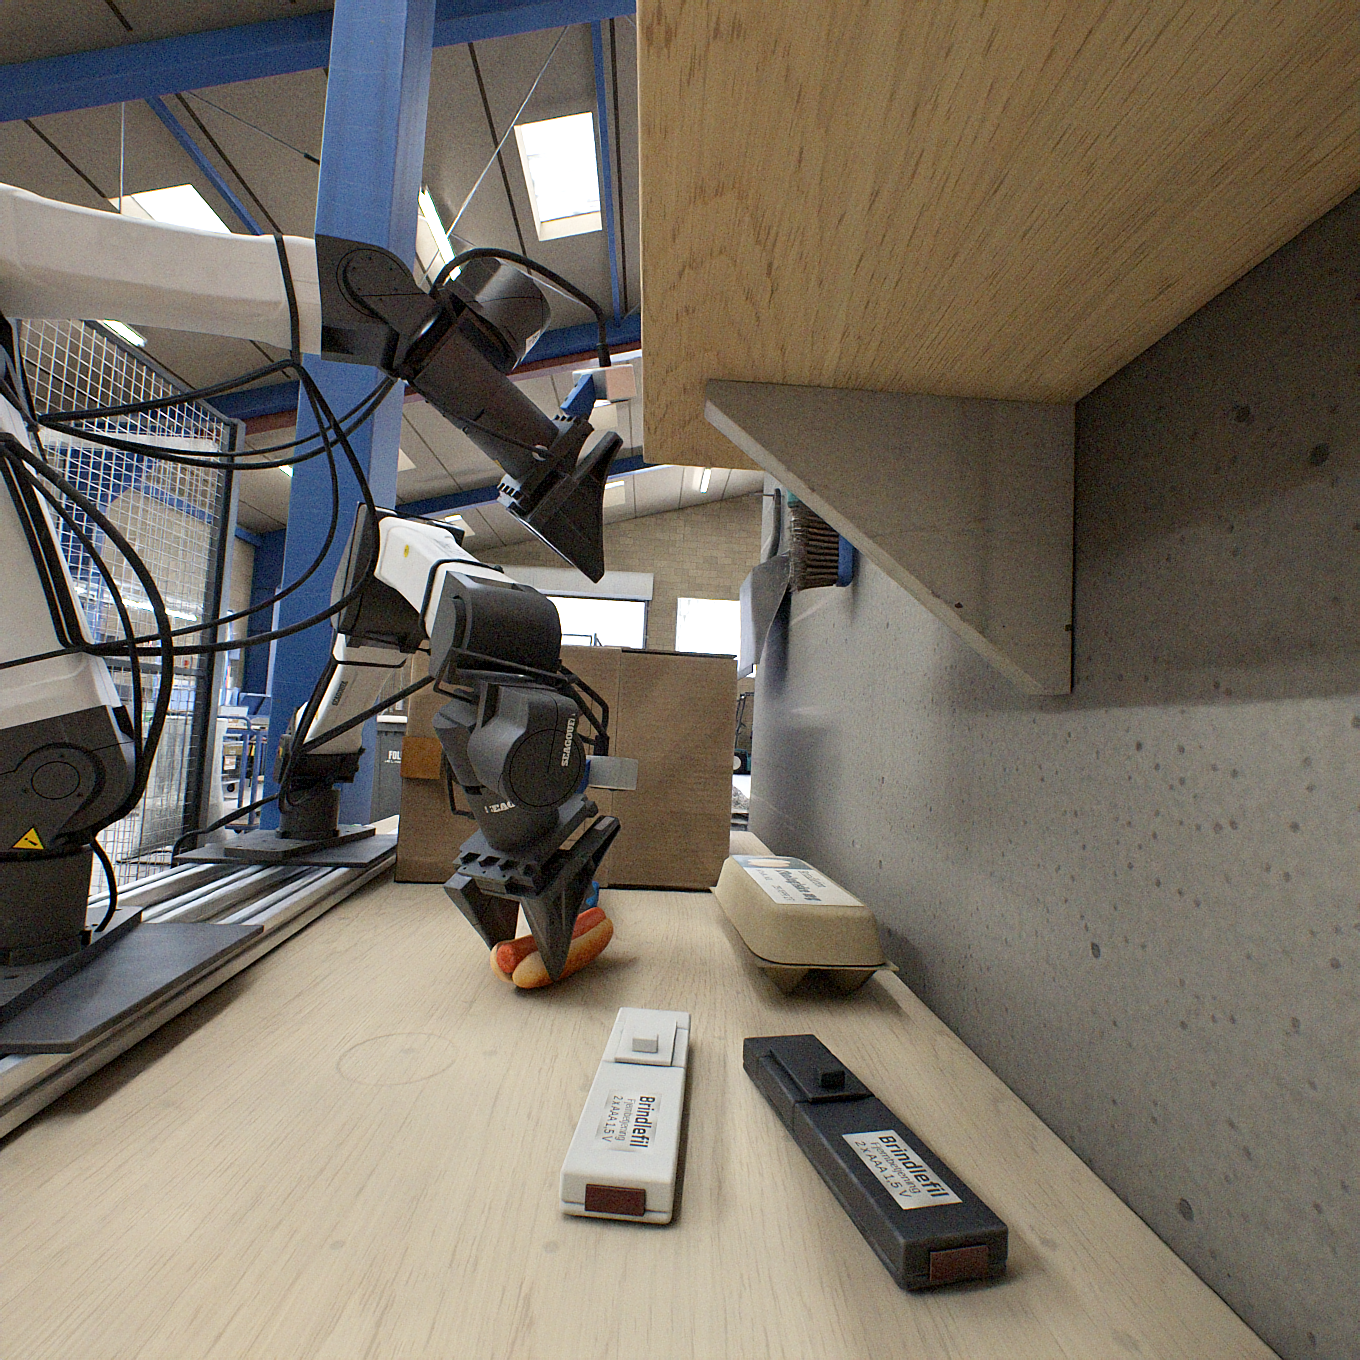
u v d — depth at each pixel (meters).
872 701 0.722
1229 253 0.267
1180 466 0.311
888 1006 0.532
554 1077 0.399
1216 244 0.263
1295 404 0.256
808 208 0.256
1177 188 0.238
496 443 0.556
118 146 6.288
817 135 0.224
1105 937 0.344
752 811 1.470
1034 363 0.350
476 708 0.469
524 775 0.421
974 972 0.474
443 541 0.596
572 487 0.553
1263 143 0.219
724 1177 0.317
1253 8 0.180
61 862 0.412
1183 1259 0.286
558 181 8.145
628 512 19.323
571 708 0.436
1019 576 0.382
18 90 5.443
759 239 0.273
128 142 6.272
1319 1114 0.233
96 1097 0.355
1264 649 0.264
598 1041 0.447
